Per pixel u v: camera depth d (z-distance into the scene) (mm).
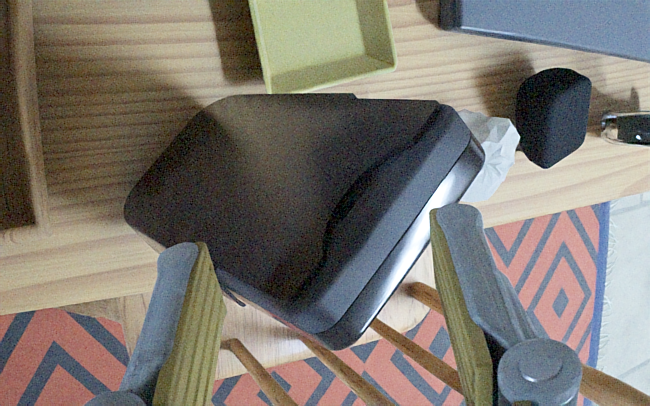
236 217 254
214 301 187
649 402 574
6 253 326
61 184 338
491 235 1515
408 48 437
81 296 349
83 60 337
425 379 1466
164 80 360
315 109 274
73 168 340
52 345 1057
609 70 546
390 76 432
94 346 1094
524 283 1591
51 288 340
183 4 360
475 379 136
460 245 167
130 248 361
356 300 202
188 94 368
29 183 294
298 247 213
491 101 478
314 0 394
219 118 339
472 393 139
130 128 354
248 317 726
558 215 1628
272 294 205
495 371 145
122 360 1121
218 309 192
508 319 144
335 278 198
